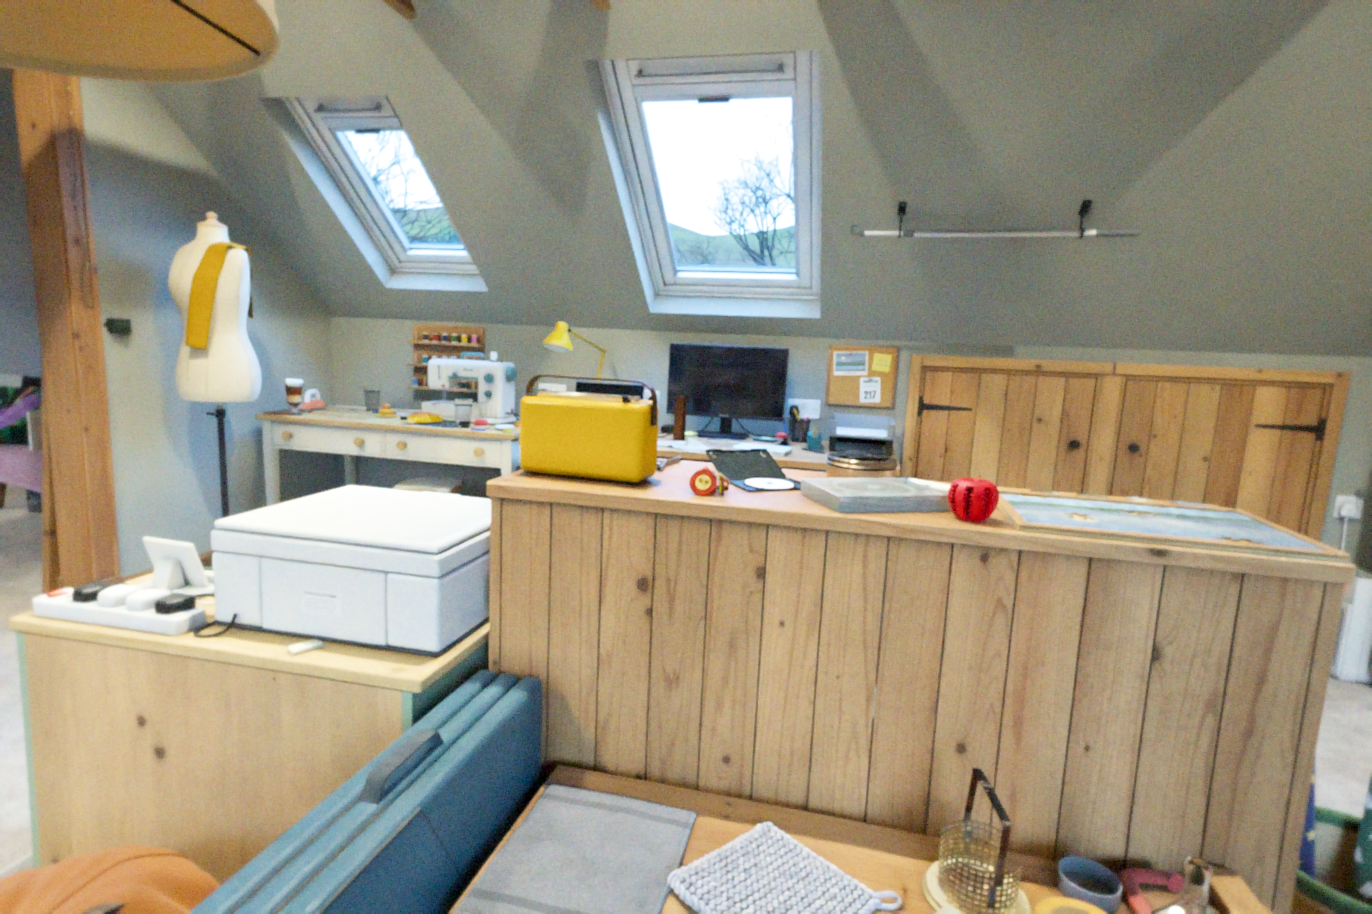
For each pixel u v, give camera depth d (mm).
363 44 2563
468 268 3598
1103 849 1079
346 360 3966
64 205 2629
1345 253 2548
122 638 1276
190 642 1253
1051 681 1064
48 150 2598
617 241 3101
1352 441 2952
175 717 1273
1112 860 1078
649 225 3154
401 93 2697
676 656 1195
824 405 3405
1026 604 1057
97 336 2760
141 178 2905
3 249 4006
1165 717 1035
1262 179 2380
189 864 1077
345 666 1185
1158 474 3121
